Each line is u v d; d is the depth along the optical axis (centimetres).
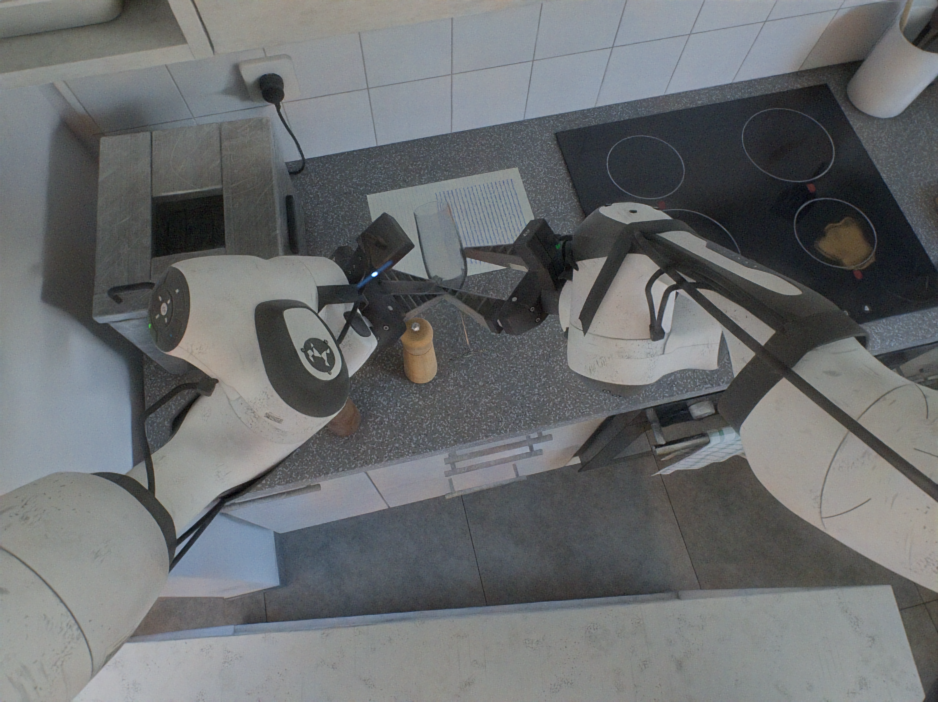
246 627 160.1
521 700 84.3
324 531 182.5
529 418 102.3
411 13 59.0
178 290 48.8
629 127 124.5
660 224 53.0
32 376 77.7
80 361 90.1
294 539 181.5
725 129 124.7
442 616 161.7
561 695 84.6
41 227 87.2
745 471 190.6
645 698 84.6
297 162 121.1
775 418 40.4
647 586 177.9
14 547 29.9
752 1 110.8
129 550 33.5
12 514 31.4
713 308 32.7
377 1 57.0
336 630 87.3
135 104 100.6
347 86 107.3
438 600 175.8
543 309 75.3
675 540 182.7
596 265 55.6
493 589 177.1
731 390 43.5
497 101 119.0
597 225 55.4
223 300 50.0
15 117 86.5
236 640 86.7
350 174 120.1
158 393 103.1
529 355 106.5
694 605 89.1
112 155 91.0
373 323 67.1
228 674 85.1
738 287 43.2
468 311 79.9
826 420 37.7
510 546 181.5
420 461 124.4
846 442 36.4
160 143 91.9
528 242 67.3
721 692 85.0
